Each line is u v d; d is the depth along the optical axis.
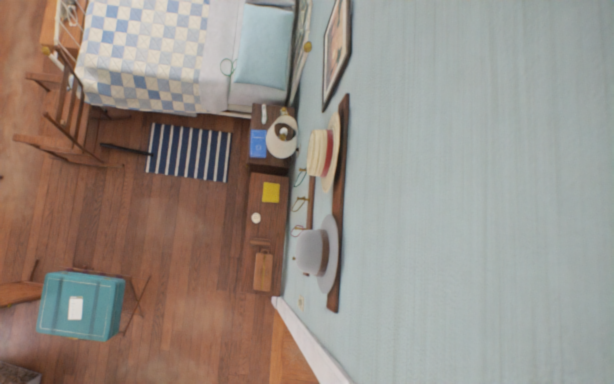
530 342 0.327
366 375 0.716
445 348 0.458
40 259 2.721
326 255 0.997
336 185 1.051
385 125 0.742
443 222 0.490
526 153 0.353
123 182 2.817
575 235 0.293
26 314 2.659
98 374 2.600
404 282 0.589
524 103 0.362
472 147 0.441
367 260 0.772
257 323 2.664
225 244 2.751
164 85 2.305
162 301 2.682
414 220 0.575
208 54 2.285
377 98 0.807
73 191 2.803
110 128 2.884
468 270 0.426
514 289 0.352
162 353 2.626
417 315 0.536
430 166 0.540
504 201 0.377
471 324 0.411
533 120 0.348
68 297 2.020
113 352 2.624
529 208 0.343
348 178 0.982
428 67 0.576
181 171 2.824
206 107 2.502
